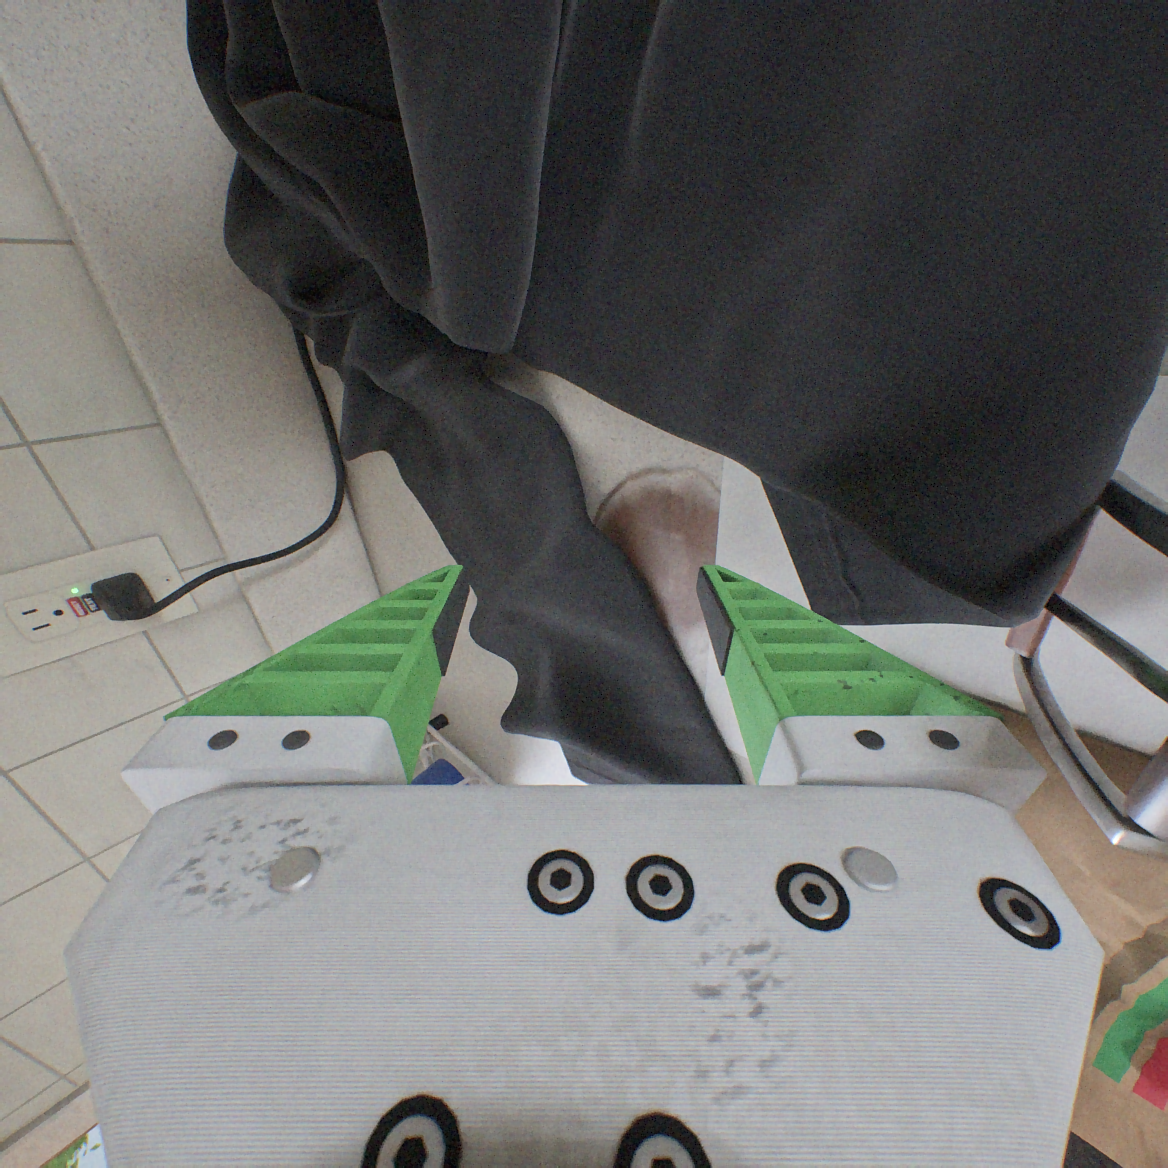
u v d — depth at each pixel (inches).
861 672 4.25
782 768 3.72
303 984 2.19
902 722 3.72
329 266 9.54
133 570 14.58
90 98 10.71
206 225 12.55
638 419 7.70
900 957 2.28
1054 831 5.54
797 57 4.59
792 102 4.76
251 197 10.56
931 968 2.24
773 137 4.97
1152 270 3.24
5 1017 16.35
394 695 3.99
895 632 6.31
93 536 13.90
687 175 5.59
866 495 4.99
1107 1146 5.92
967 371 4.00
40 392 12.36
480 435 9.74
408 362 9.83
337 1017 2.09
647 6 5.16
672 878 2.55
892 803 2.93
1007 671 5.63
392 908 2.45
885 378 4.52
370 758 3.53
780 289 5.22
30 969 16.37
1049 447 3.73
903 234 4.03
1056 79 3.10
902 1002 2.14
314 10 6.99
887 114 4.07
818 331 4.88
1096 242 3.28
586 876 2.57
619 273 6.72
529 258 6.67
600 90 5.71
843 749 3.51
